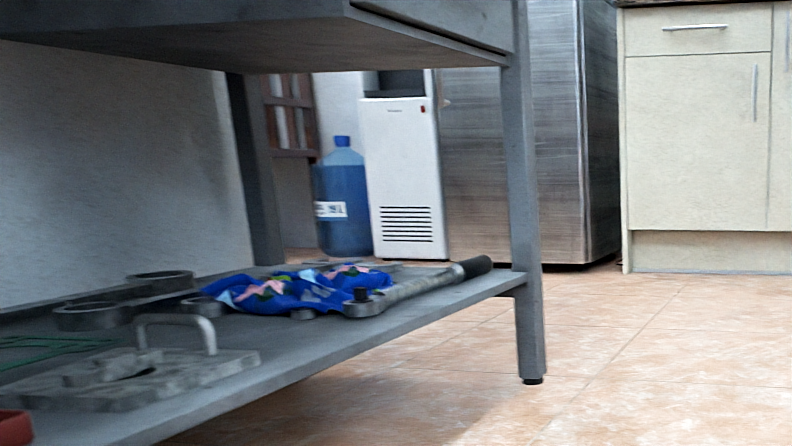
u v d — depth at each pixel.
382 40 0.876
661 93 2.294
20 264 0.956
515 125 1.149
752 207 2.329
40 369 0.663
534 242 1.205
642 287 2.217
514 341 1.571
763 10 2.174
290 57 1.012
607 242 2.685
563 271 2.547
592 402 1.173
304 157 3.141
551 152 2.355
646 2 2.196
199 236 1.234
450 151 2.422
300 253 3.109
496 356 1.453
